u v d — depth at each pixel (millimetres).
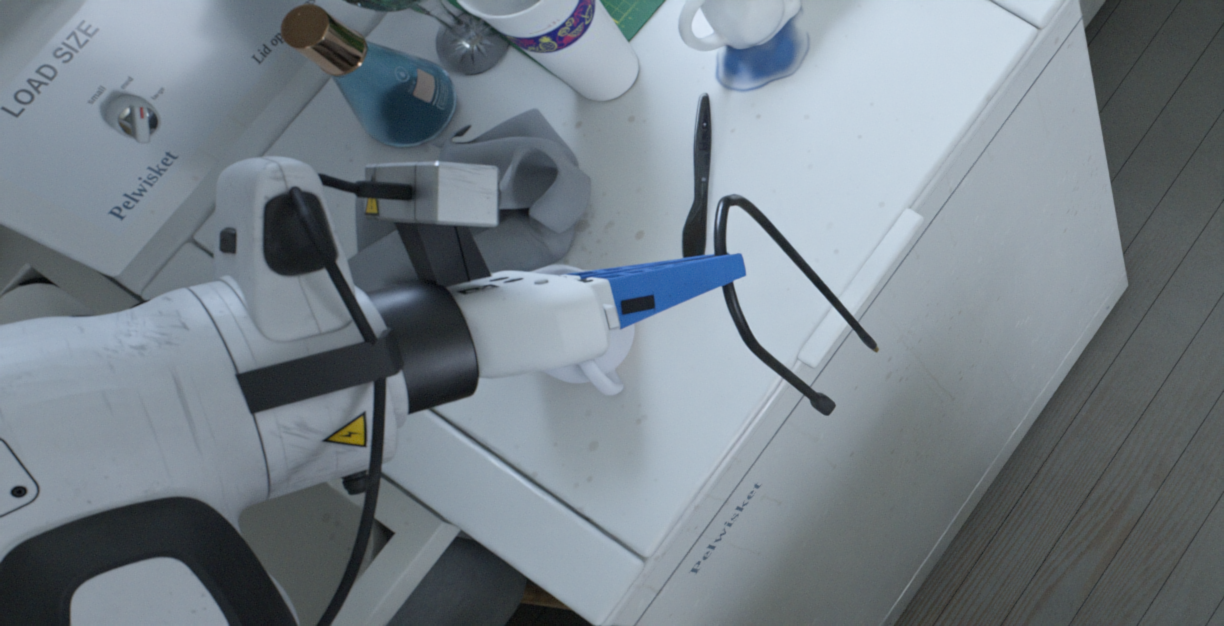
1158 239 2062
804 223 1100
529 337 541
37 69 1018
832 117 1124
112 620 440
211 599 460
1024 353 1707
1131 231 2068
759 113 1128
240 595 468
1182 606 1913
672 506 1041
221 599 461
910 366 1343
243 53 1120
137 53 1063
